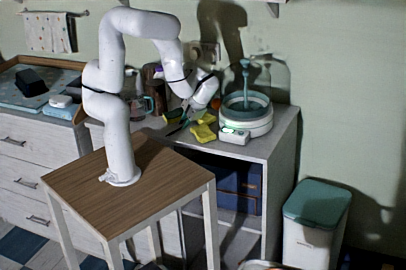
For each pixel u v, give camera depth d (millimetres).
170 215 2183
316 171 2267
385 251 2316
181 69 1612
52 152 2250
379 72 1882
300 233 2070
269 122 1902
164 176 1677
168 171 1702
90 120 2125
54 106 2151
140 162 1763
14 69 2672
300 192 2156
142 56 2384
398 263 2301
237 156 1820
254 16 2010
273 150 1825
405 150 1999
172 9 2170
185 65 1715
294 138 2169
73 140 2132
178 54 1602
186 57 2271
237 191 2062
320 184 2195
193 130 1947
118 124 1530
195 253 2430
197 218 2368
